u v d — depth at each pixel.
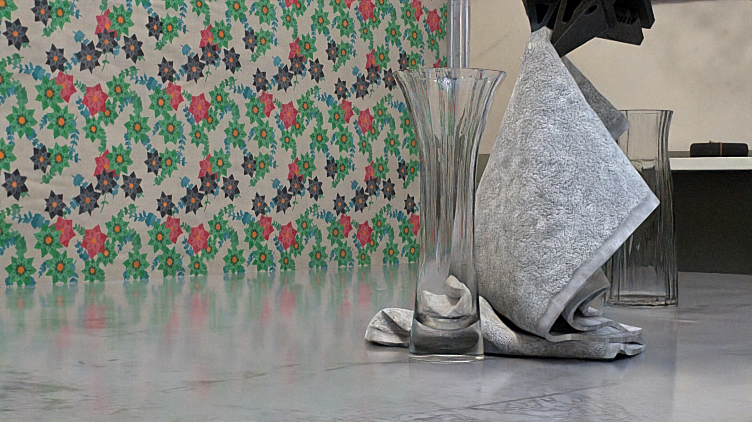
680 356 0.926
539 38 0.948
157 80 1.700
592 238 0.885
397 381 0.789
